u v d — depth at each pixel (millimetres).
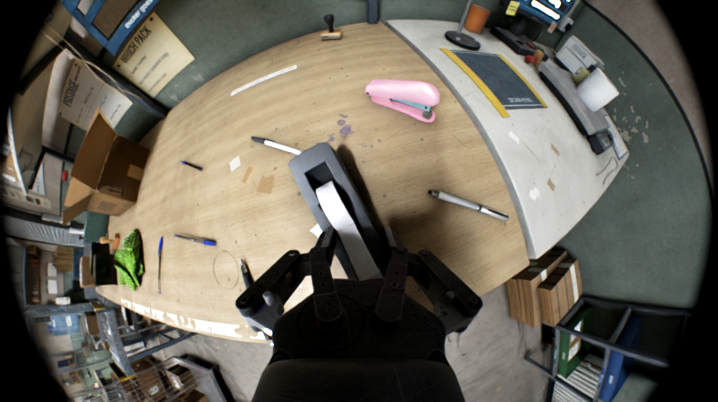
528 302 606
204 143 276
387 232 140
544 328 640
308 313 62
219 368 763
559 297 455
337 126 245
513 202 201
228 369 767
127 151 235
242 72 348
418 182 209
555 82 220
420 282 101
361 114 248
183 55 256
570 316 395
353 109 252
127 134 320
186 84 350
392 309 58
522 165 201
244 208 220
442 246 183
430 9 344
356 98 260
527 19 228
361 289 79
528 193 187
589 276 403
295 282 102
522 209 184
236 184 234
